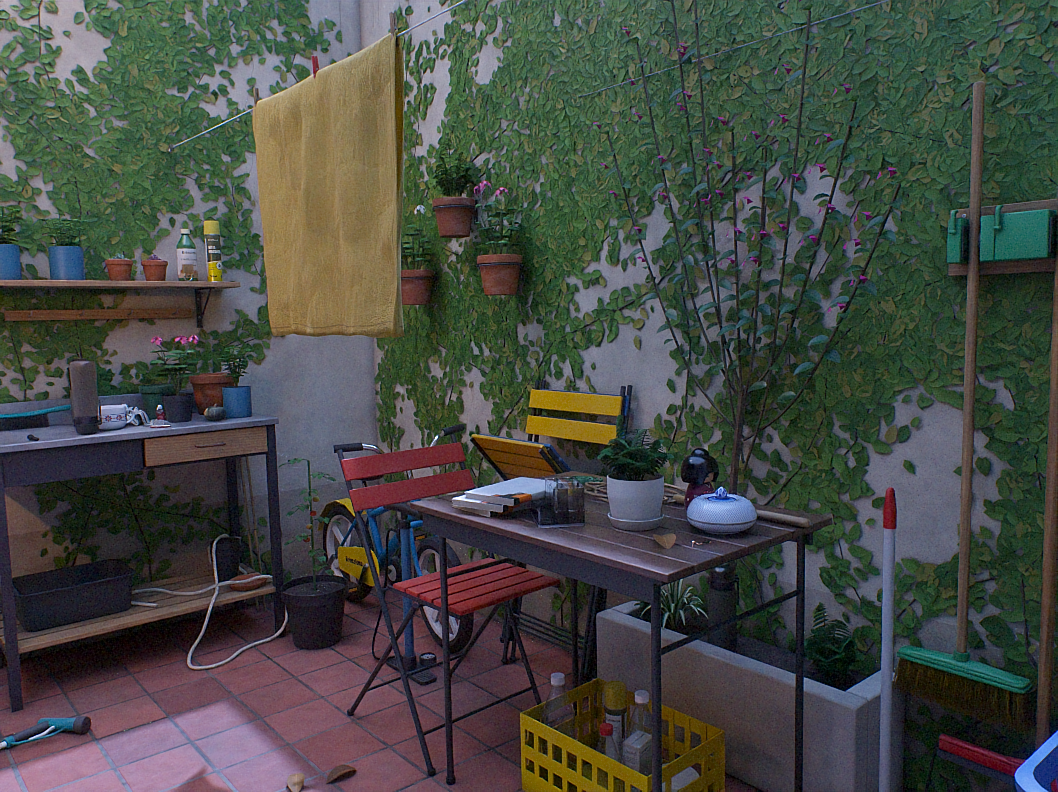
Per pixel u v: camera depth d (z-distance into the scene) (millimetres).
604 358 2633
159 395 3016
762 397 2189
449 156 2975
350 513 3355
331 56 3525
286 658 2875
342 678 2704
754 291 2109
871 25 1890
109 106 2986
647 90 2404
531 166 2817
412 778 2106
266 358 3422
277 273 2397
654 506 1702
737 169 2194
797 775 1849
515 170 2890
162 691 2639
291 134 2272
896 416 1924
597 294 2634
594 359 2668
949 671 1794
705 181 2280
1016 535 1747
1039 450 1695
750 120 2149
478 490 1921
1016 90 1675
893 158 1875
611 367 2613
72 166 2917
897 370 1906
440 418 3369
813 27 2002
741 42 2152
